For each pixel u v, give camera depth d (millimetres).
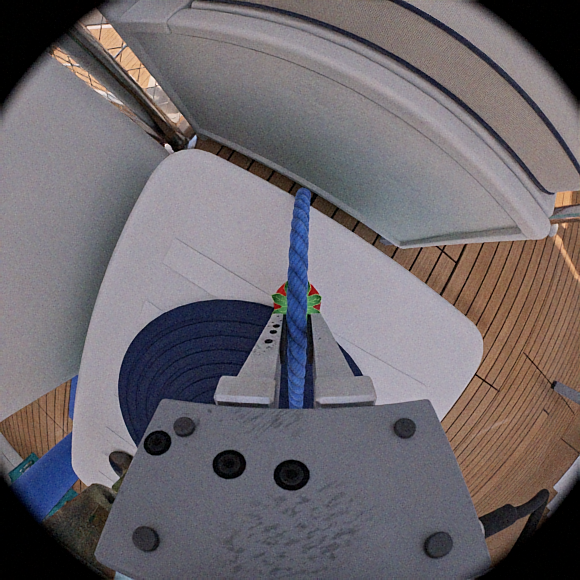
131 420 202
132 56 669
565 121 73
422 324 195
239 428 58
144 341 190
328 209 534
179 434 54
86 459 220
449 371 201
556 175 108
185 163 179
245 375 88
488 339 573
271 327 125
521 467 665
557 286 555
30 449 660
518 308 563
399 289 192
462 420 606
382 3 79
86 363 200
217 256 188
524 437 634
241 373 89
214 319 189
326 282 191
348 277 190
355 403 72
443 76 115
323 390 76
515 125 106
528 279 552
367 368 198
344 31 120
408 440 52
